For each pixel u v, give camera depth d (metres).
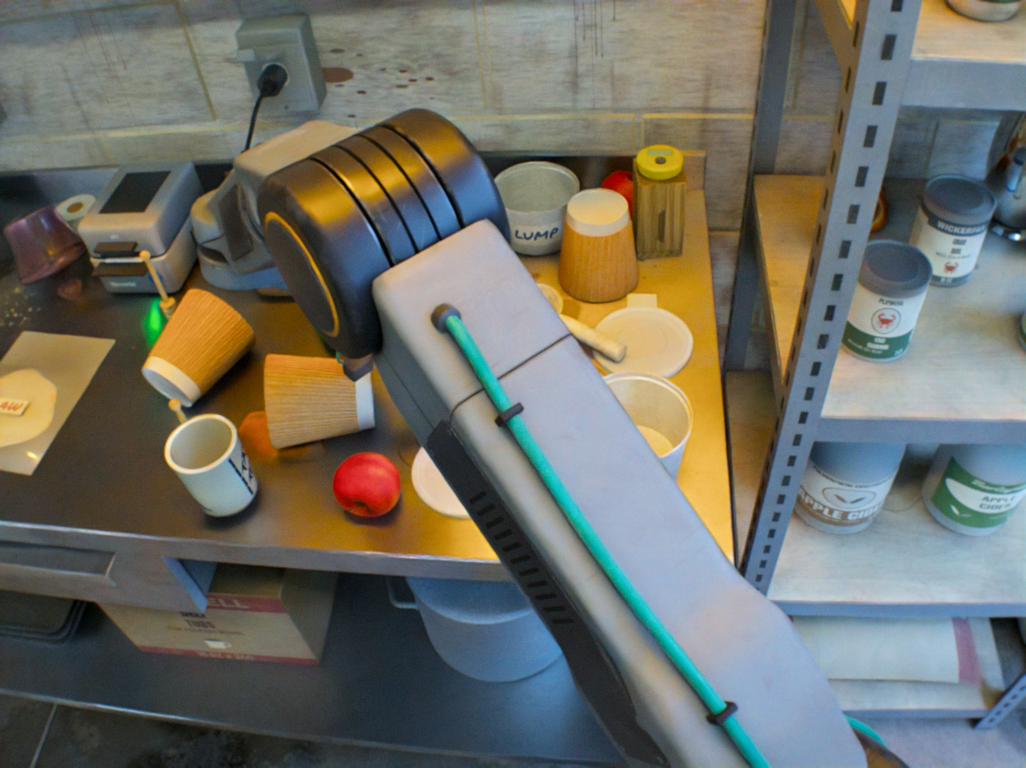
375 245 0.377
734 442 1.381
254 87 1.118
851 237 0.710
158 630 1.459
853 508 1.186
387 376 0.426
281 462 0.936
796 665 0.366
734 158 1.183
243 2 1.084
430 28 1.090
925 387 0.899
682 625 0.364
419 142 0.396
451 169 0.394
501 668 1.406
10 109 1.238
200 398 1.013
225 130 1.237
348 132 0.462
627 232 1.021
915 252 0.891
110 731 1.634
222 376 1.035
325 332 0.429
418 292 0.380
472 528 0.858
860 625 1.459
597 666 0.380
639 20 1.051
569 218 1.016
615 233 1.005
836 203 0.687
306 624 1.436
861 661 1.440
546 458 0.365
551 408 0.379
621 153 1.183
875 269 0.878
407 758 1.567
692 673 0.346
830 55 1.050
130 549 0.911
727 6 1.023
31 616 1.546
